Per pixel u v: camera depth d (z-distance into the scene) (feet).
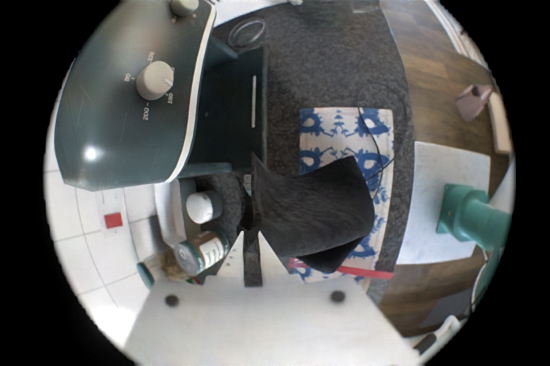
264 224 0.512
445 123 2.465
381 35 0.647
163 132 0.355
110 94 0.187
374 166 0.778
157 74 0.260
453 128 2.367
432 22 1.766
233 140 0.984
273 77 0.941
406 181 0.716
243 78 0.931
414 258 0.999
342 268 0.845
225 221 1.159
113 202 0.840
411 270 2.986
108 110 0.194
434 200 0.928
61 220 0.327
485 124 1.715
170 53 0.309
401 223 0.735
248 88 0.922
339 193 0.788
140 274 0.908
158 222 1.307
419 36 2.237
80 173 0.173
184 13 0.272
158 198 1.233
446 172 0.868
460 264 2.232
